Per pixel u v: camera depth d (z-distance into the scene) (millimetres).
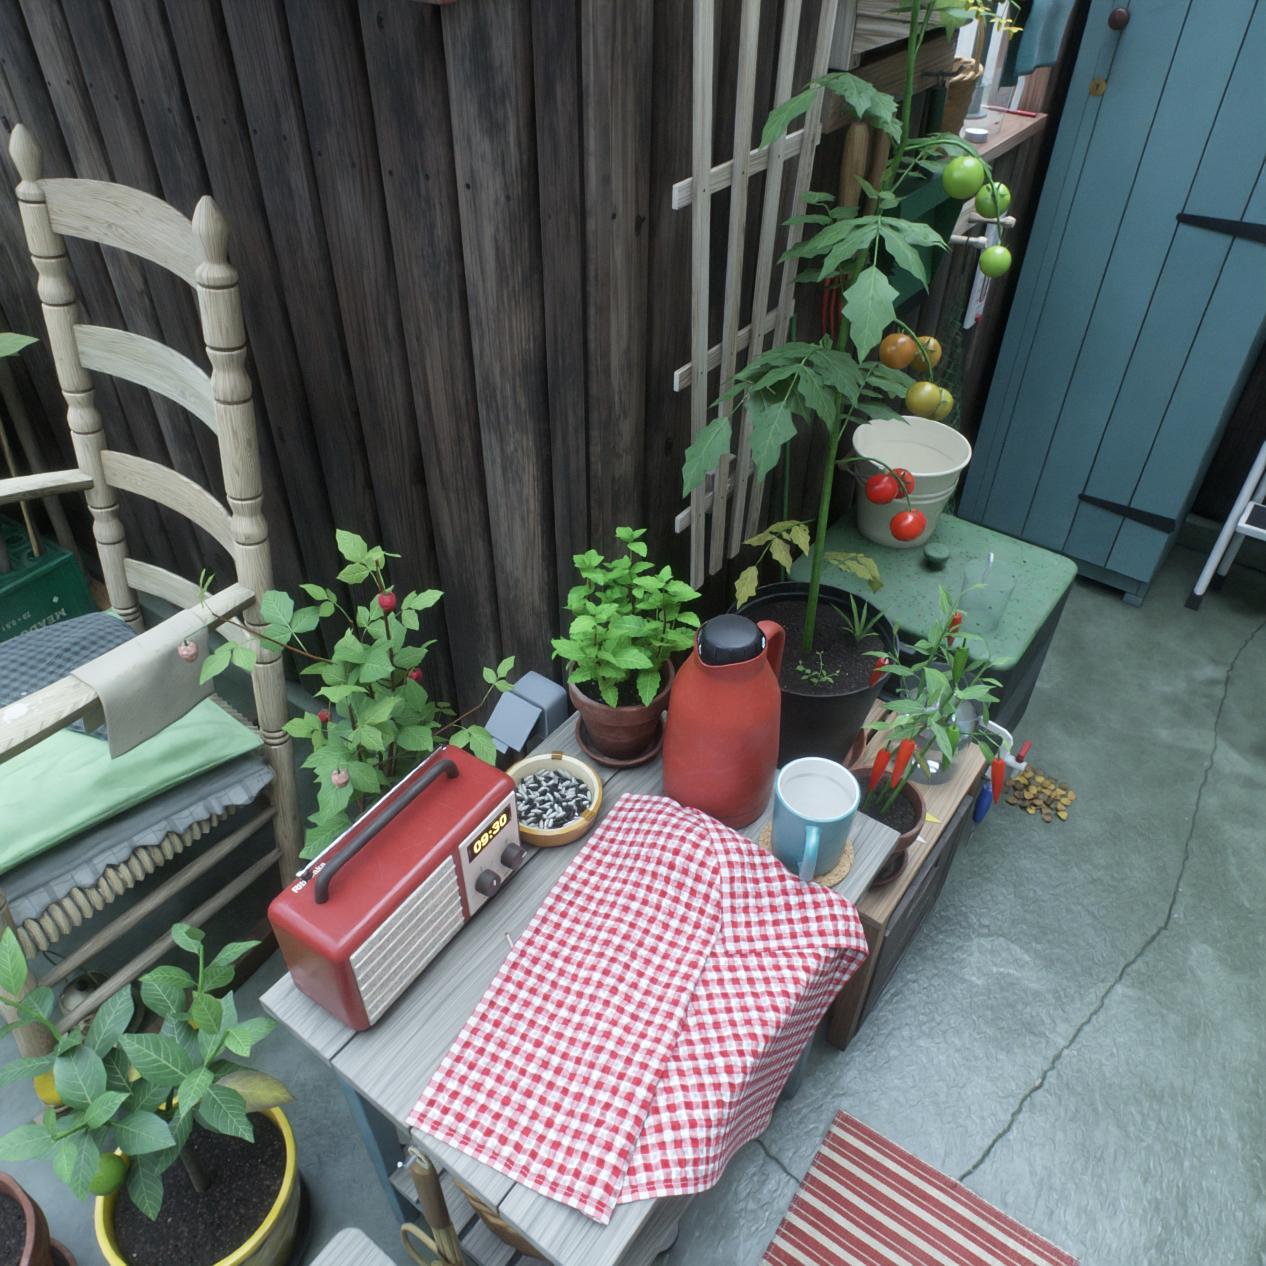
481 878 965
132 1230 1153
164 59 1204
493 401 1161
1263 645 2198
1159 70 1733
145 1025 1516
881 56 1234
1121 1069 1476
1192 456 2032
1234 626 2247
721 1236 1304
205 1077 932
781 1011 930
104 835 1273
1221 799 1867
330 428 1398
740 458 1285
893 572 1612
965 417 2263
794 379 1013
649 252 1048
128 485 1482
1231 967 1603
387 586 1553
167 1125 977
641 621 1059
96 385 1784
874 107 886
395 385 1263
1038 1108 1432
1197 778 1905
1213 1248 1297
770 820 1103
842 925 997
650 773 1153
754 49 951
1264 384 2210
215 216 1036
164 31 1183
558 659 1383
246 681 2037
